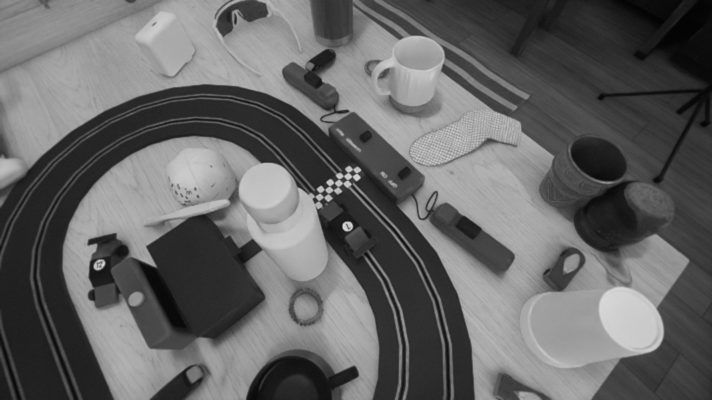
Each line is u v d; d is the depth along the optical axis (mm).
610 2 1635
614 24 1556
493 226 494
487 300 445
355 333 426
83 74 643
